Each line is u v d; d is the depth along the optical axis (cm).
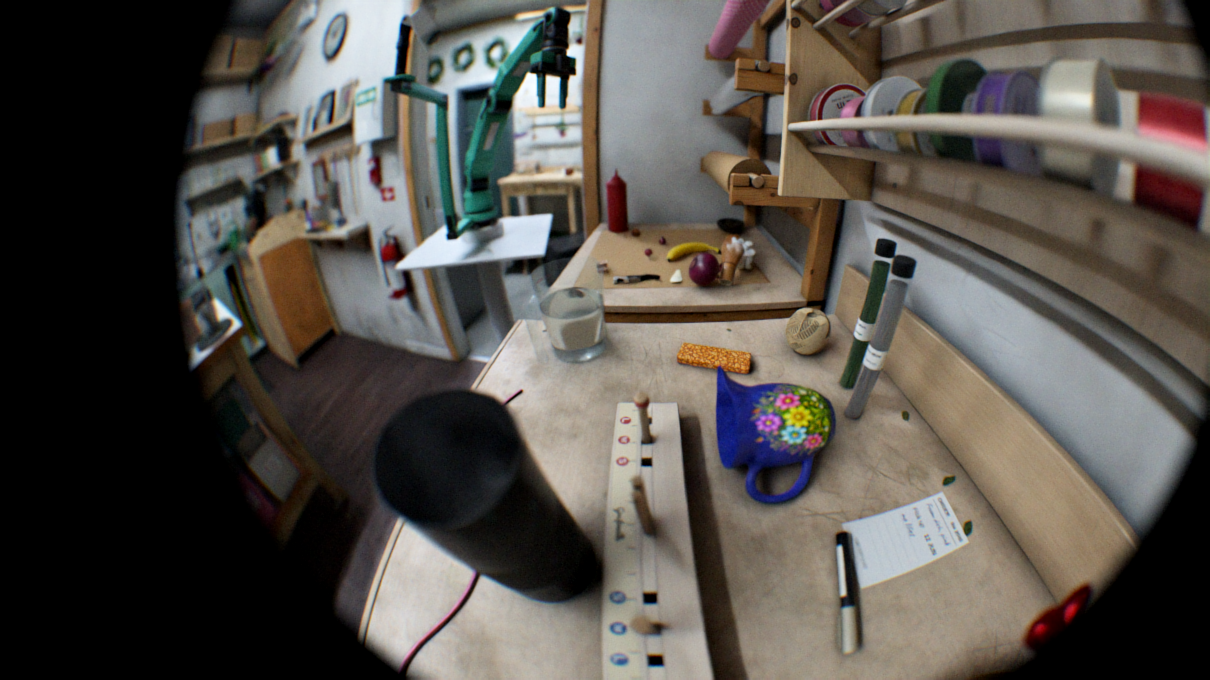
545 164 331.2
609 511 20.9
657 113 120.2
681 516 21.3
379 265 120.4
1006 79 13.6
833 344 52.9
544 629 8.8
